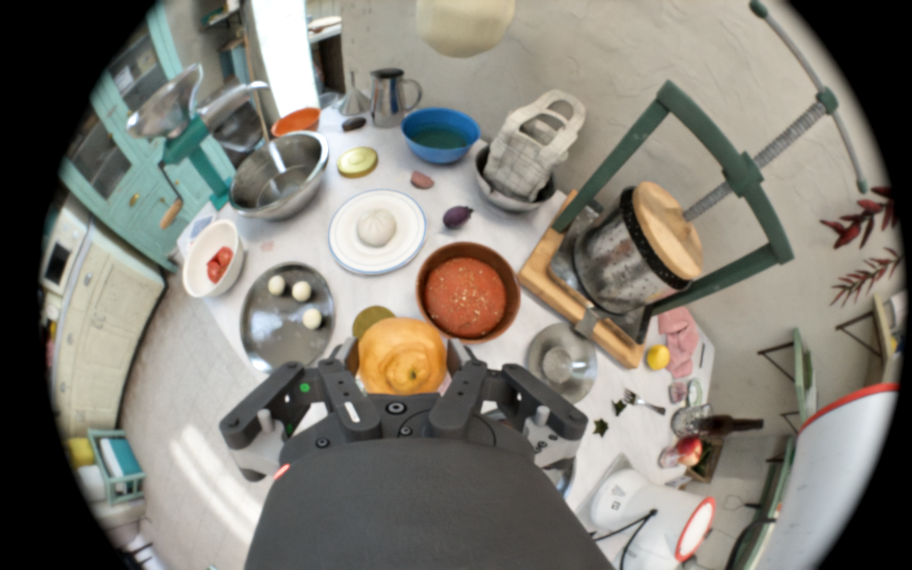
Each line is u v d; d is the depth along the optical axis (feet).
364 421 0.203
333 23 3.027
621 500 0.996
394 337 0.500
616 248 1.114
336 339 1.196
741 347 1.629
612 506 1.009
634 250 1.013
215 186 1.079
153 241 2.078
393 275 1.371
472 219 1.600
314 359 1.081
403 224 1.463
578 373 1.388
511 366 0.406
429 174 1.651
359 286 1.309
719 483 2.309
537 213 1.745
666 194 1.077
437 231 1.516
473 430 0.251
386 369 0.449
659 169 1.250
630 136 0.786
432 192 1.604
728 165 0.536
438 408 0.243
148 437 1.596
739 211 0.973
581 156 1.582
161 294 2.675
